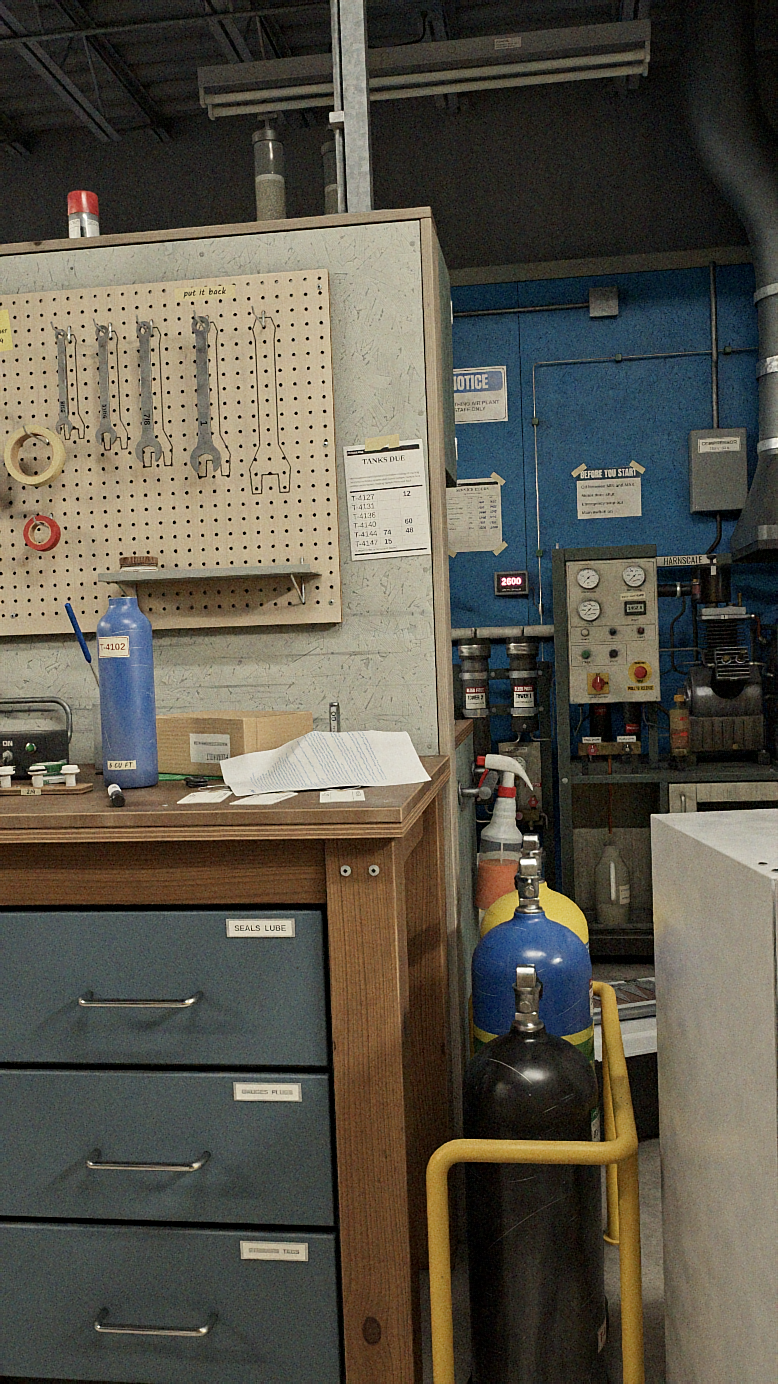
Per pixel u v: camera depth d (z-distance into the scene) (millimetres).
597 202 4679
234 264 2114
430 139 4767
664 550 4549
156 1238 1577
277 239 2101
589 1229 1567
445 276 2340
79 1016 1577
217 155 4883
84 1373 1600
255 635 2140
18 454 2159
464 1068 2190
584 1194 1560
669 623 4559
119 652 1743
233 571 2007
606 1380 1614
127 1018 1568
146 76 4480
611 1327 1867
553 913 1982
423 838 2021
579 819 4153
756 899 1127
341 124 2117
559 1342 1548
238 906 1853
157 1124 1569
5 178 5004
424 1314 1922
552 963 1752
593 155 4663
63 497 2151
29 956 1583
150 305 2115
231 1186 1559
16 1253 1605
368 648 2113
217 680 2154
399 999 1503
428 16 3424
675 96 4627
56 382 2143
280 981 1537
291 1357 1558
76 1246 1593
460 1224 2139
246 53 3727
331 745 1750
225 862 1536
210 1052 1554
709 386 4498
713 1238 1300
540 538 4611
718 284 4476
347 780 1703
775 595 4500
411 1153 1562
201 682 2158
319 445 2082
